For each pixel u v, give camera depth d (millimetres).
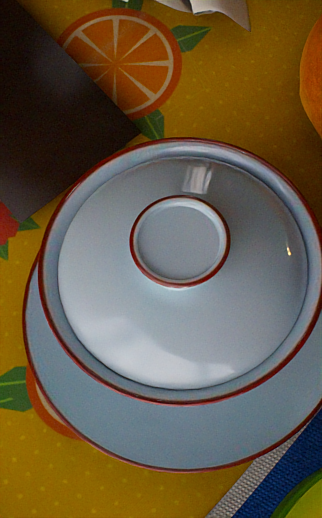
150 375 378
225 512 422
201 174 399
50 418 440
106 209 396
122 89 494
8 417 441
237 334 377
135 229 375
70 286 389
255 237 387
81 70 490
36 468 433
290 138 481
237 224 388
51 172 471
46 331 440
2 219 473
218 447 421
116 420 429
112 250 387
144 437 425
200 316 376
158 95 492
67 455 434
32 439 437
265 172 406
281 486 425
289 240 391
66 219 404
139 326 377
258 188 399
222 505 423
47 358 435
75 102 484
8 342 452
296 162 477
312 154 478
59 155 474
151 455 418
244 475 427
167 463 415
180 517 423
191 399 375
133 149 411
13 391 445
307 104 462
